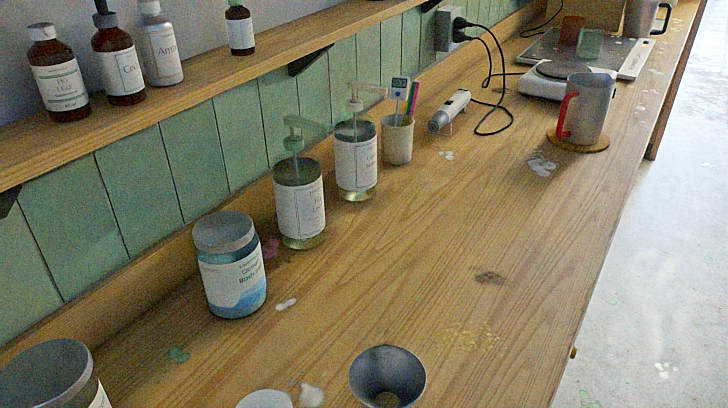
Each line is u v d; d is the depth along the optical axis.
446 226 1.012
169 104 0.645
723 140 3.229
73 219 0.701
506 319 0.803
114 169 0.734
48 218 0.671
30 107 0.617
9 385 0.557
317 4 1.020
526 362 0.734
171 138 0.804
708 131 3.339
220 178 0.921
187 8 0.766
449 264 0.916
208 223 0.782
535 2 2.250
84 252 0.730
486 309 0.822
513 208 1.059
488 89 1.612
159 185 0.809
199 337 0.787
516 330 0.784
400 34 1.334
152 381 0.721
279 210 0.923
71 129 0.580
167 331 0.799
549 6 2.198
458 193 1.111
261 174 1.015
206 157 0.878
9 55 0.583
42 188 0.653
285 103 1.016
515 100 1.534
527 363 0.732
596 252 0.935
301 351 0.760
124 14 0.685
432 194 1.110
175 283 0.876
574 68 1.540
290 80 1.010
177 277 0.876
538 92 1.511
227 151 0.917
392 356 0.693
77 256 0.722
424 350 0.756
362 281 0.884
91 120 0.599
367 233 0.999
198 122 0.841
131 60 0.613
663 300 2.079
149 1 0.642
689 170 2.932
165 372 0.734
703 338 1.911
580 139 1.259
